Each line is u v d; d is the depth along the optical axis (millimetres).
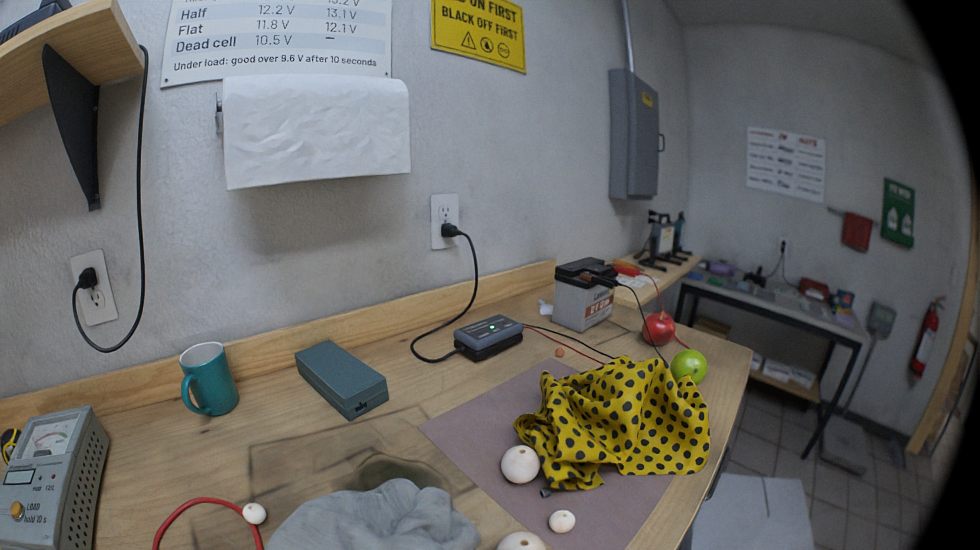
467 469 352
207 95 372
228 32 349
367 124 429
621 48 1003
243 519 253
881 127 485
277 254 519
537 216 897
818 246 1116
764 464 987
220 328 482
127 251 353
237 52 373
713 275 1501
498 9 634
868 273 801
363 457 369
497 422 430
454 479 339
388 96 436
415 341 653
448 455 375
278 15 387
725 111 1440
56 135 210
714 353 541
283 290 541
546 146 853
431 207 679
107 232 323
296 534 229
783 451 1001
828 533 413
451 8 567
